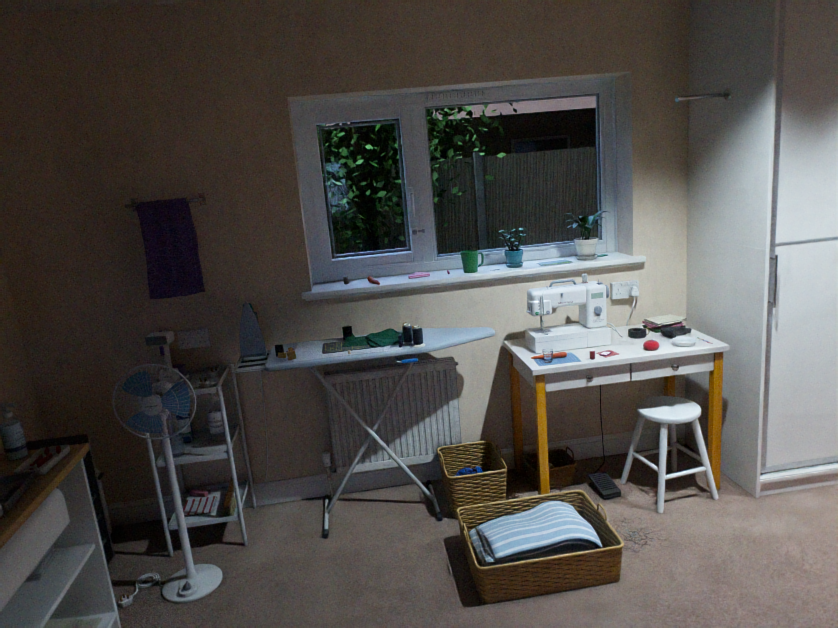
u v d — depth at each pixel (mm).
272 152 2990
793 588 2391
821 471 3030
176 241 2859
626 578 2528
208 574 2749
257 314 3148
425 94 3235
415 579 2637
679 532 2797
